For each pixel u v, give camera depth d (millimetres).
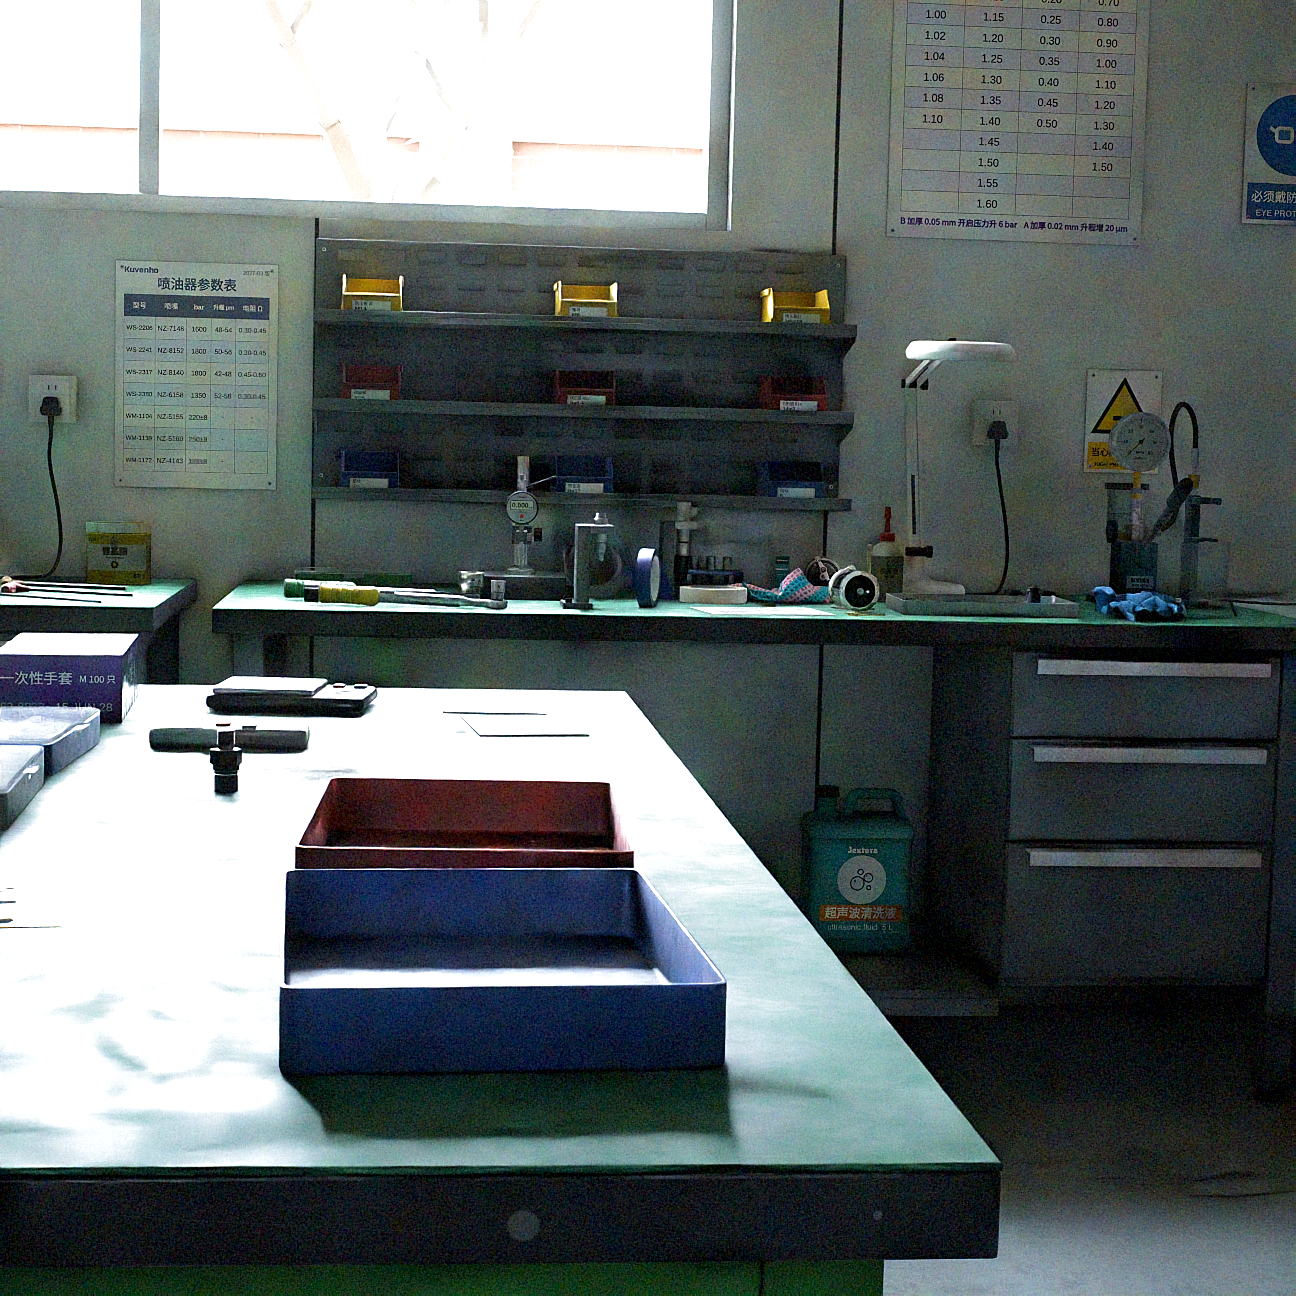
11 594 3723
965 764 4167
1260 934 3924
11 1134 923
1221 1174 3555
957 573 4513
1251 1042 4360
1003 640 3794
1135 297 4496
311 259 4340
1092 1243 3232
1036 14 4423
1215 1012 4588
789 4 4381
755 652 4489
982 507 4506
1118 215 4474
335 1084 1006
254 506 4372
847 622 3767
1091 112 4451
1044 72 4435
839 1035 1112
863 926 4130
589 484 4252
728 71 4441
